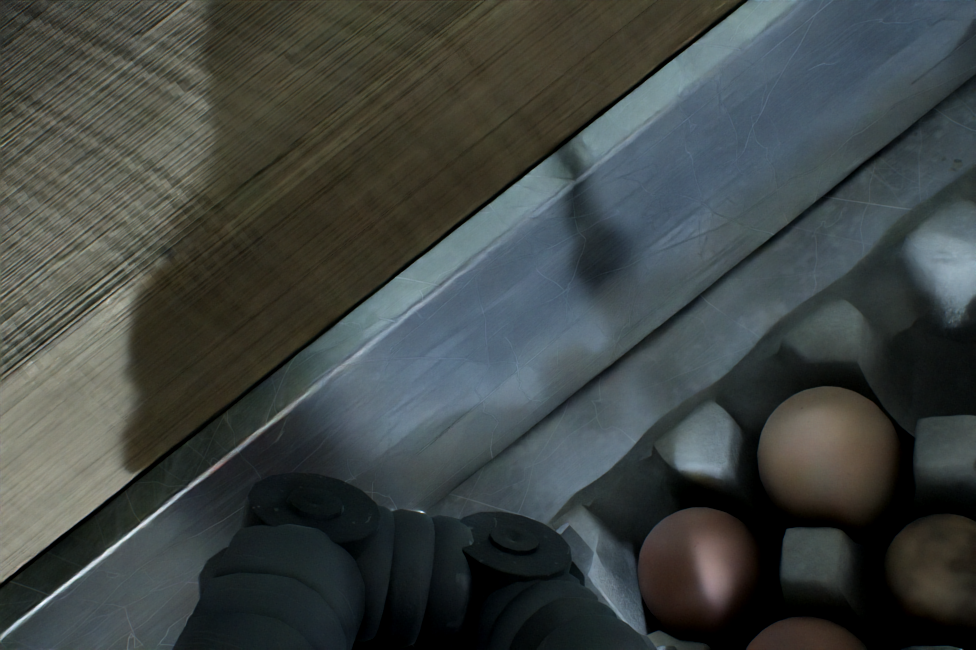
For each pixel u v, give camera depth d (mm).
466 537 191
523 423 713
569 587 188
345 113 229
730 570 601
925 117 731
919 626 581
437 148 238
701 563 599
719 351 708
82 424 234
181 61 244
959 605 572
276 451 648
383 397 661
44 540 243
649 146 654
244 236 229
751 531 619
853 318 632
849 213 720
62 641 649
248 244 231
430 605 188
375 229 241
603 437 707
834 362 628
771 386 661
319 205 233
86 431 235
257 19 243
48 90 250
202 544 657
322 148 229
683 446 630
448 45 230
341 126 229
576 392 722
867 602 601
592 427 711
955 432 597
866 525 615
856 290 671
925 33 698
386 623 188
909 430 637
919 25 693
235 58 240
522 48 235
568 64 241
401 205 241
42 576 637
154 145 237
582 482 700
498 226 646
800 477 601
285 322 242
